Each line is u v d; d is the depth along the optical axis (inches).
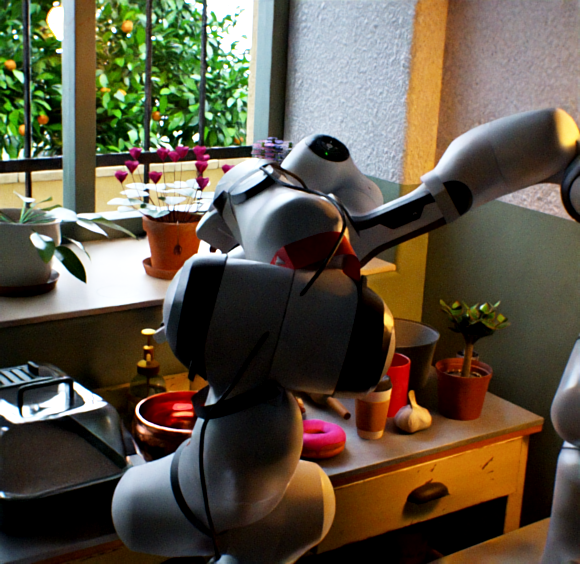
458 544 92.81
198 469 42.46
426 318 92.84
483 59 83.97
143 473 48.74
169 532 47.46
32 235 74.28
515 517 82.59
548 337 81.80
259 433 39.83
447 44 86.99
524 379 84.31
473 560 72.79
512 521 82.51
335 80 94.18
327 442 71.34
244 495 41.99
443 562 72.36
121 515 48.41
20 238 75.81
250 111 105.59
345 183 67.74
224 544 48.77
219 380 40.40
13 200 233.09
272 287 39.53
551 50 78.42
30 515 60.34
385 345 39.76
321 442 71.25
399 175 88.76
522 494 85.91
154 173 78.14
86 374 76.34
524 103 81.09
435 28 86.37
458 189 63.11
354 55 91.68
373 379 39.84
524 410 81.58
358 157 92.81
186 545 47.77
